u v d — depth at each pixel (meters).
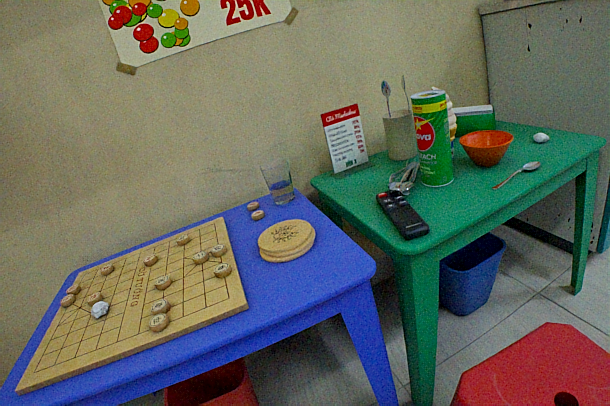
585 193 0.632
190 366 0.400
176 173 0.743
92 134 0.649
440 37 0.877
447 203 0.543
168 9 0.625
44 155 0.621
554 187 0.575
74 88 0.606
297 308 0.409
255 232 0.635
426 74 0.898
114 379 0.351
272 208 0.722
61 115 0.612
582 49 0.656
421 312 0.523
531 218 1.005
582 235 0.678
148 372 0.361
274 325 0.426
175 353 0.377
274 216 0.681
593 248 0.800
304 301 0.415
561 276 0.839
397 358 0.784
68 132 0.628
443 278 0.816
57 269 0.700
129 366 0.369
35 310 0.705
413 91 0.900
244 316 0.416
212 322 0.414
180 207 0.771
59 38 0.565
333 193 0.711
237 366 0.759
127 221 0.733
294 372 0.828
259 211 0.697
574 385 0.363
